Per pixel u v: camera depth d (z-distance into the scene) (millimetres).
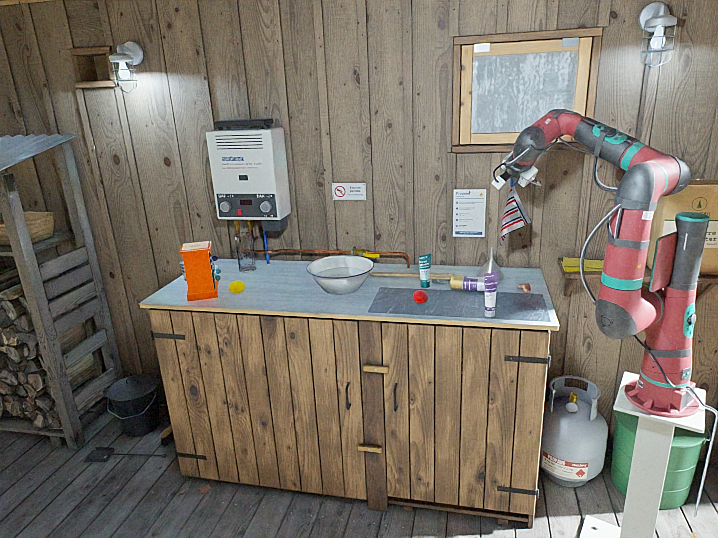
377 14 2086
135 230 2688
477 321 1797
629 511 1763
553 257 2260
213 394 2197
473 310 1883
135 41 2345
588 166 2097
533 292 2022
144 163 2545
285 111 2294
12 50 2496
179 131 2447
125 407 2685
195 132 2431
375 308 1939
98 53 2394
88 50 2397
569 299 2307
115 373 2962
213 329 2082
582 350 2375
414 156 2244
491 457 1997
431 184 2269
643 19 1870
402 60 2124
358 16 2096
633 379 1748
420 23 2062
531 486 2002
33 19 2418
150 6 2277
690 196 1905
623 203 1351
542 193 2171
